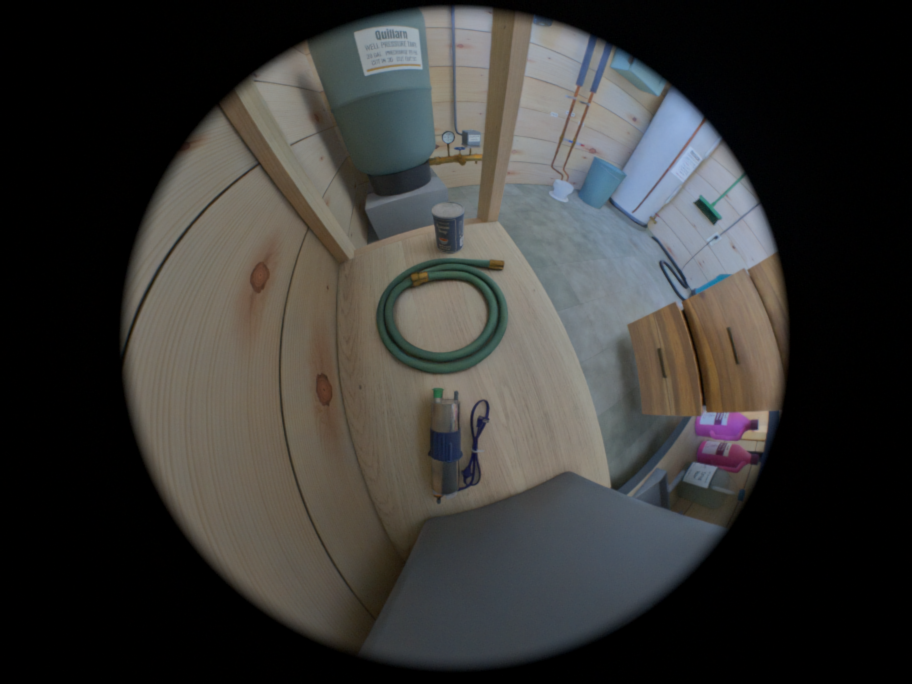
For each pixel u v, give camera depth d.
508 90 0.109
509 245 0.409
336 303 0.375
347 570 0.086
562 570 0.058
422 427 0.280
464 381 0.305
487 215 0.426
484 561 0.102
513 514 0.178
